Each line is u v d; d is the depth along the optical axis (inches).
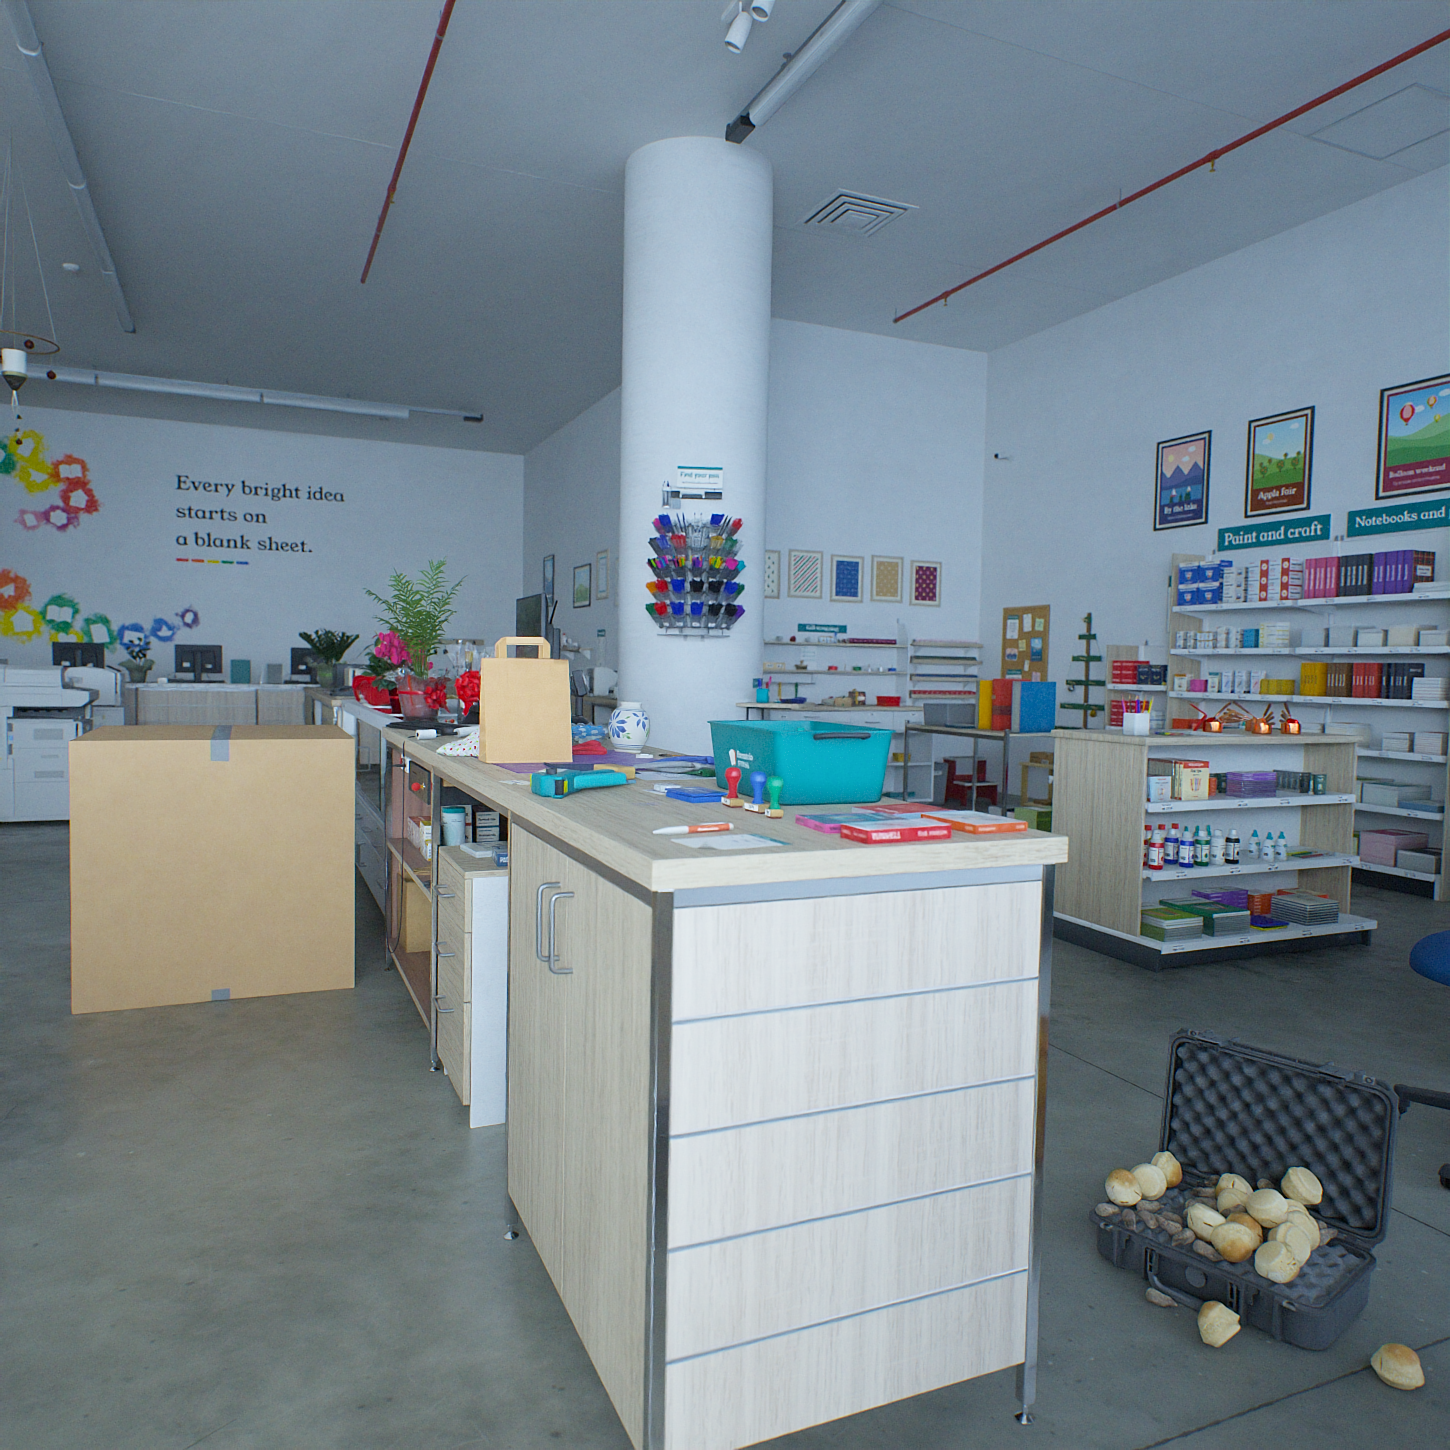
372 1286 81.57
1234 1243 80.08
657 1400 57.41
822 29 190.43
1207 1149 93.10
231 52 210.10
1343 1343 76.94
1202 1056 94.03
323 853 153.33
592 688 428.37
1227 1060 92.64
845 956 60.71
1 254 318.80
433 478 590.72
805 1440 66.18
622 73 214.77
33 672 297.18
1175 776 180.76
